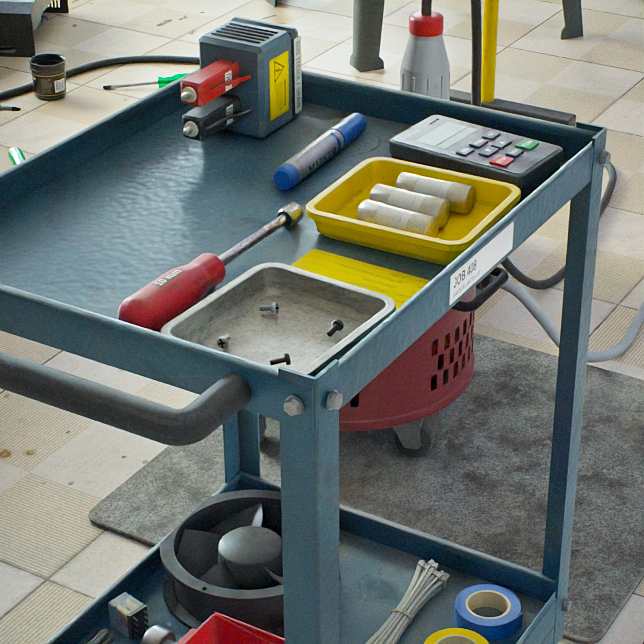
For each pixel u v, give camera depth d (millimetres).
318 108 1420
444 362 1935
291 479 1002
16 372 990
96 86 3096
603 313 2319
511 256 2475
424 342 1895
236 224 1217
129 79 3129
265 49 1323
